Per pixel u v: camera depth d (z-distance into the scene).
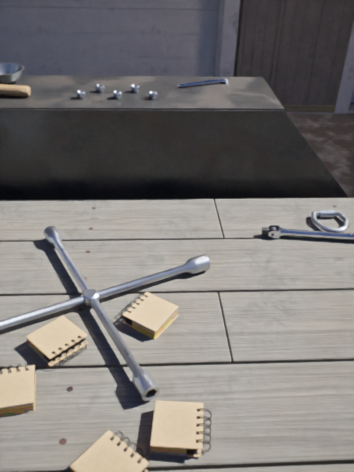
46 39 3.252
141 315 0.925
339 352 0.892
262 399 0.805
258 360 0.874
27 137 1.268
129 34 3.262
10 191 1.349
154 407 0.788
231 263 1.099
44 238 1.162
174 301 0.993
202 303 0.990
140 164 1.326
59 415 0.772
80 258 1.101
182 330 0.928
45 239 1.159
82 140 1.280
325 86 3.366
